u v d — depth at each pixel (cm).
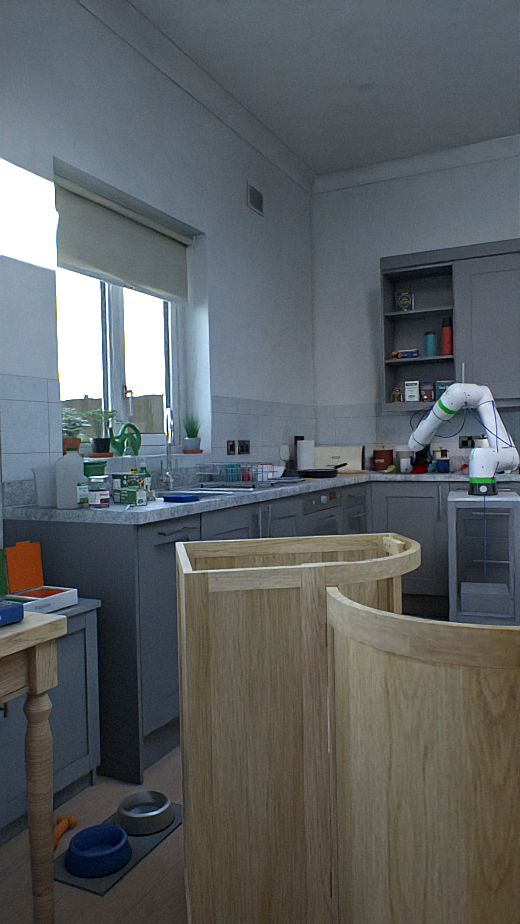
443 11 319.8
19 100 262.9
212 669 140.0
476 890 111.3
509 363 436.3
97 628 235.9
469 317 445.4
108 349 335.9
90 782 230.5
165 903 170.5
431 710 113.8
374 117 423.1
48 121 276.7
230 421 408.3
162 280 366.4
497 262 436.9
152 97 341.0
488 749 110.0
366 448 512.0
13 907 170.3
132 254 343.2
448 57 358.4
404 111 416.2
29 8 267.9
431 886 114.8
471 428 478.5
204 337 389.2
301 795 143.6
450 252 449.5
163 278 367.3
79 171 295.3
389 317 481.5
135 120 328.4
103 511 233.0
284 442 477.2
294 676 142.8
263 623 141.5
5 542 253.4
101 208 323.2
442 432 487.3
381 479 445.6
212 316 391.9
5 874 183.5
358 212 509.7
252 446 433.9
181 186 364.0
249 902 142.3
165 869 184.2
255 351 440.1
